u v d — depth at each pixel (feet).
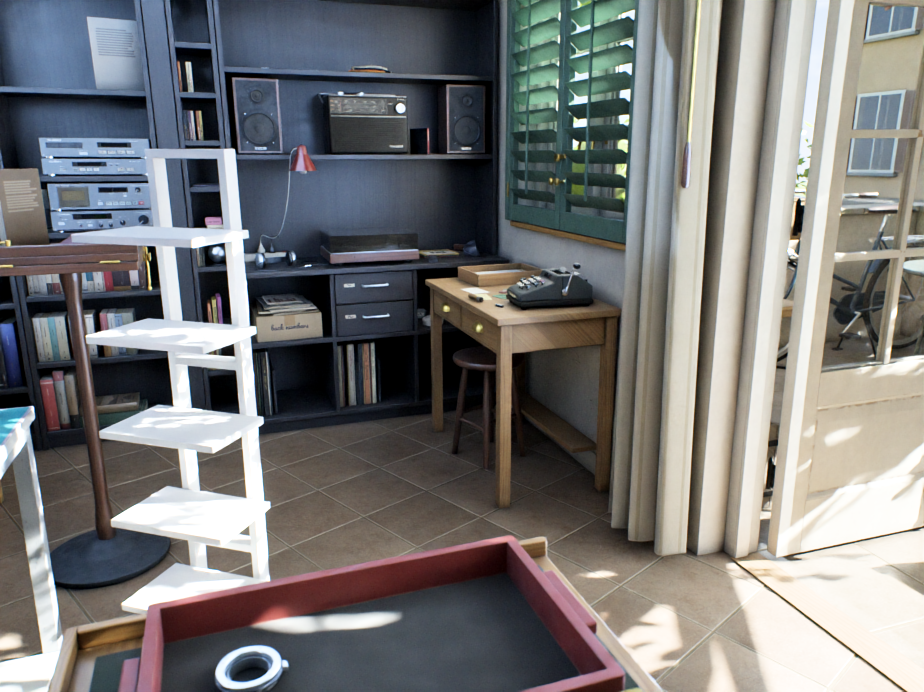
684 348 7.238
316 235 12.377
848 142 6.889
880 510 8.234
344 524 8.682
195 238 4.776
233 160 5.317
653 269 7.318
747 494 7.734
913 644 6.580
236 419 5.607
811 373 7.418
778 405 12.711
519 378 11.793
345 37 11.801
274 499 9.315
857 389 7.683
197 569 6.209
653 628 6.772
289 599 2.575
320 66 11.777
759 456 7.727
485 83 12.205
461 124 11.959
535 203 11.846
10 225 6.891
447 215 13.062
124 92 10.205
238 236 5.195
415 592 2.731
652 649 6.489
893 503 8.277
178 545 8.243
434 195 12.897
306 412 11.673
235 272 5.434
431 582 2.754
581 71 9.406
